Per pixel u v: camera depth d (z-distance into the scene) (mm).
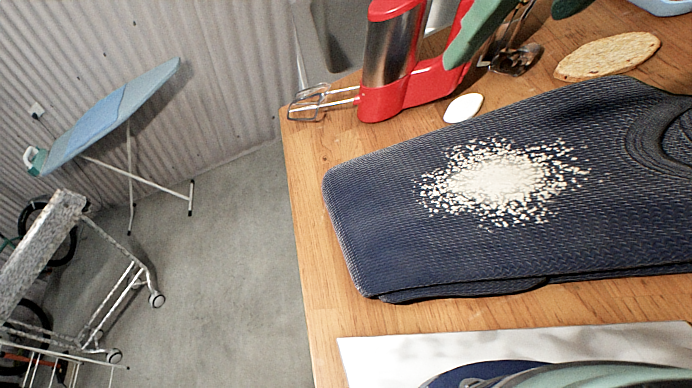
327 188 443
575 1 160
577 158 291
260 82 1411
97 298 2189
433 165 356
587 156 288
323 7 796
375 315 367
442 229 319
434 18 771
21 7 1270
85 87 1583
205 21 1224
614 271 258
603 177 275
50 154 1802
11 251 2540
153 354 1611
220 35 1262
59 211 1212
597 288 268
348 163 430
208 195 1887
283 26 1194
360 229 378
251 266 1452
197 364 1410
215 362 1354
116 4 1206
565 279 276
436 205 334
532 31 391
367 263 357
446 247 310
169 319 1646
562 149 300
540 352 264
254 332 1296
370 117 470
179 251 1835
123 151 1962
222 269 1559
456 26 340
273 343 1223
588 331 253
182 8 1195
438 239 317
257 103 1524
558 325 273
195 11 1196
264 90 1449
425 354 312
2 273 1332
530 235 281
